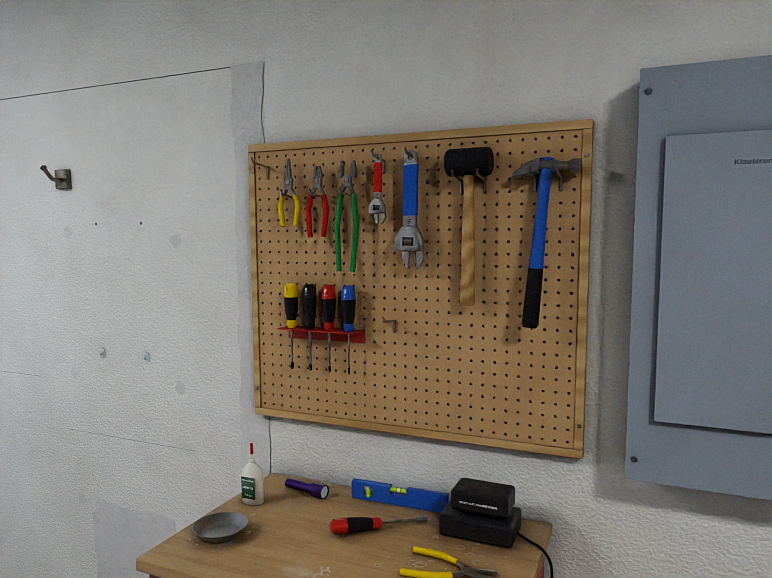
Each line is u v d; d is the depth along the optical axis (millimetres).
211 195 1550
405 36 1302
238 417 1583
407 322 1341
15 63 1791
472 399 1298
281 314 1473
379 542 1187
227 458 1611
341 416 1432
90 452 1821
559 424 1228
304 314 1400
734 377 1020
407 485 1403
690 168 1017
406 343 1347
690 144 1014
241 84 1479
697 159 1012
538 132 1190
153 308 1665
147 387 1702
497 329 1261
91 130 1695
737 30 1059
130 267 1685
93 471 1823
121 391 1744
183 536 1213
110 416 1772
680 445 1077
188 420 1653
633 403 1102
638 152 1059
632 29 1125
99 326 1755
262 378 1514
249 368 1551
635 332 1089
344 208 1401
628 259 1166
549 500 1273
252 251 1485
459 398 1309
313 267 1425
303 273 1437
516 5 1204
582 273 1178
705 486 1067
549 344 1221
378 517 1238
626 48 1132
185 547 1171
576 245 1182
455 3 1253
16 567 2017
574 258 1186
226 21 1481
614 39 1139
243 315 1543
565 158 1175
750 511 1123
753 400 1012
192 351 1624
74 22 1682
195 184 1567
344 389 1422
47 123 1762
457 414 1315
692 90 1017
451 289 1293
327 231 1400
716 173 1002
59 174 1745
